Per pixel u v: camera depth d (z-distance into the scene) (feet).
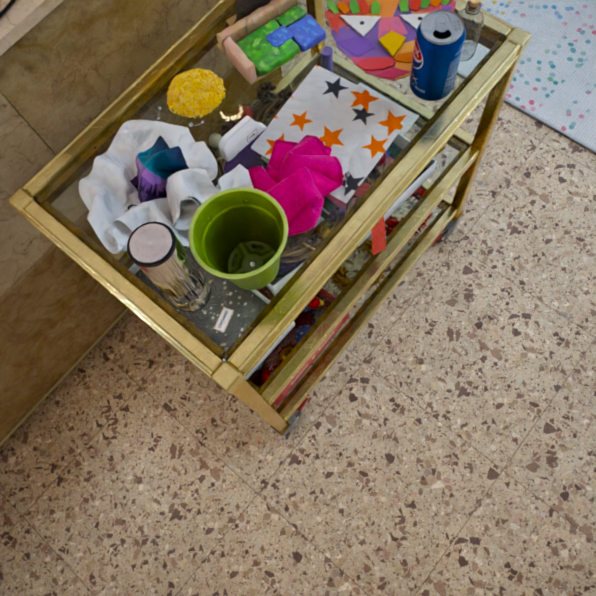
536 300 4.729
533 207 5.013
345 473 4.395
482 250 4.917
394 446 4.432
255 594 4.164
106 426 4.671
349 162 2.693
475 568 4.103
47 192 2.807
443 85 2.641
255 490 4.407
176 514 4.396
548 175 5.105
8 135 2.932
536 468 4.294
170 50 3.000
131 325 4.951
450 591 4.067
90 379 4.817
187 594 4.201
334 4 3.002
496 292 4.781
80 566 4.327
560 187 5.056
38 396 4.664
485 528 4.185
